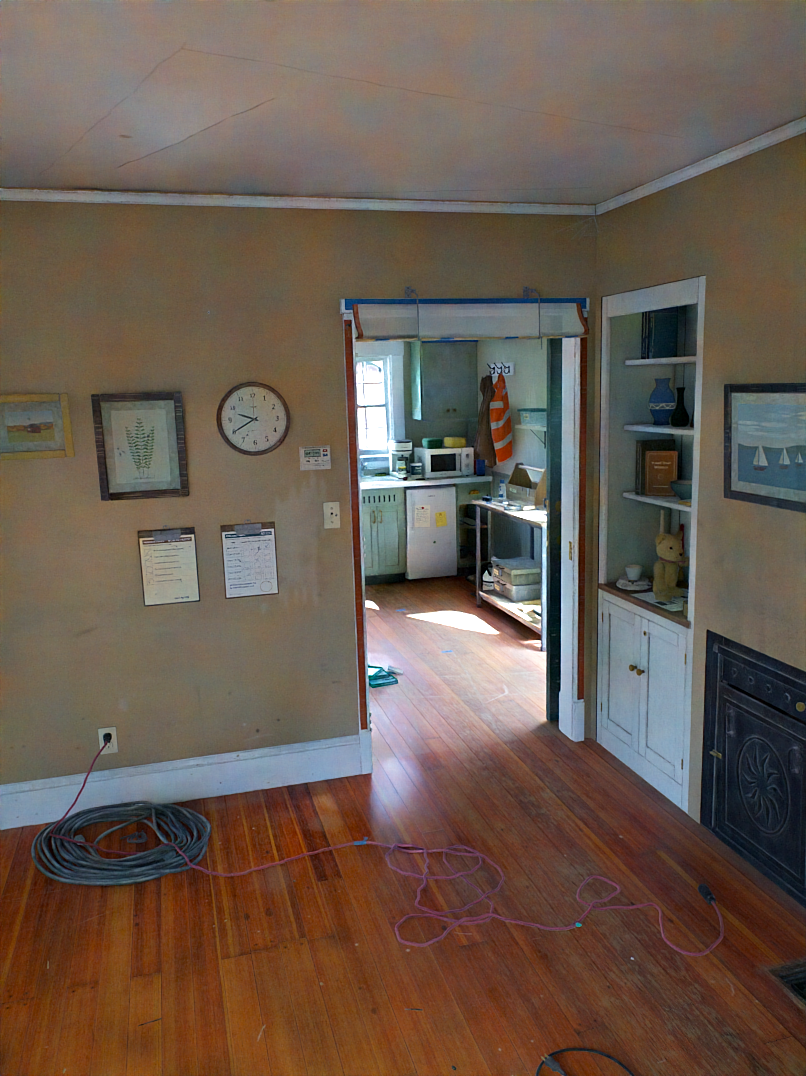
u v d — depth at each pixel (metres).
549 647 4.336
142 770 3.625
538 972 2.569
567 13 1.801
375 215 3.524
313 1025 2.385
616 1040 2.300
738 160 2.870
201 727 3.686
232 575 3.605
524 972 2.571
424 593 7.213
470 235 3.646
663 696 3.584
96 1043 2.346
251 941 2.753
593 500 4.015
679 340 3.885
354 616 3.790
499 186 3.378
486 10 1.773
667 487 3.775
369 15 1.780
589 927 2.772
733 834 3.188
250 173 3.055
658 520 4.046
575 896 2.938
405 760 4.033
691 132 2.713
